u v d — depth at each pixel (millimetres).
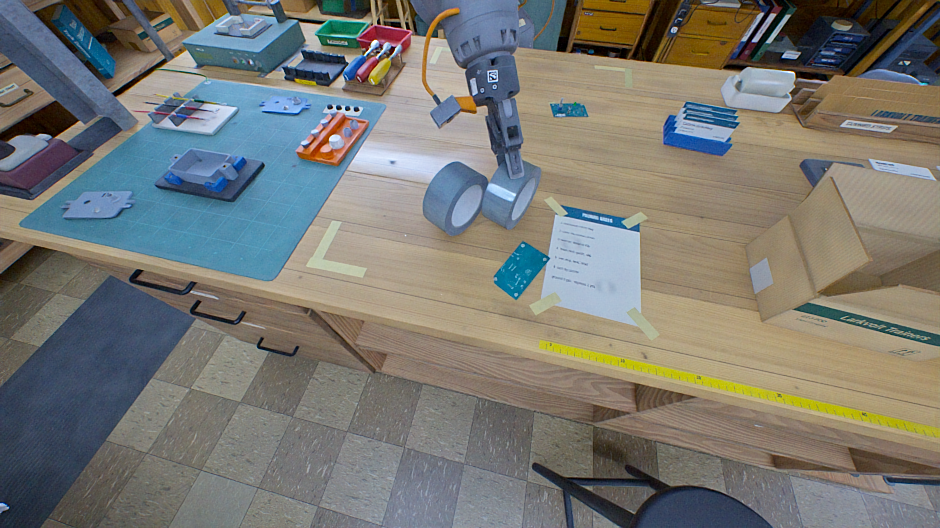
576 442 1152
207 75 825
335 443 1146
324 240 534
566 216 567
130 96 769
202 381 1261
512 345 438
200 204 575
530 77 828
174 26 1787
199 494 1063
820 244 393
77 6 1799
